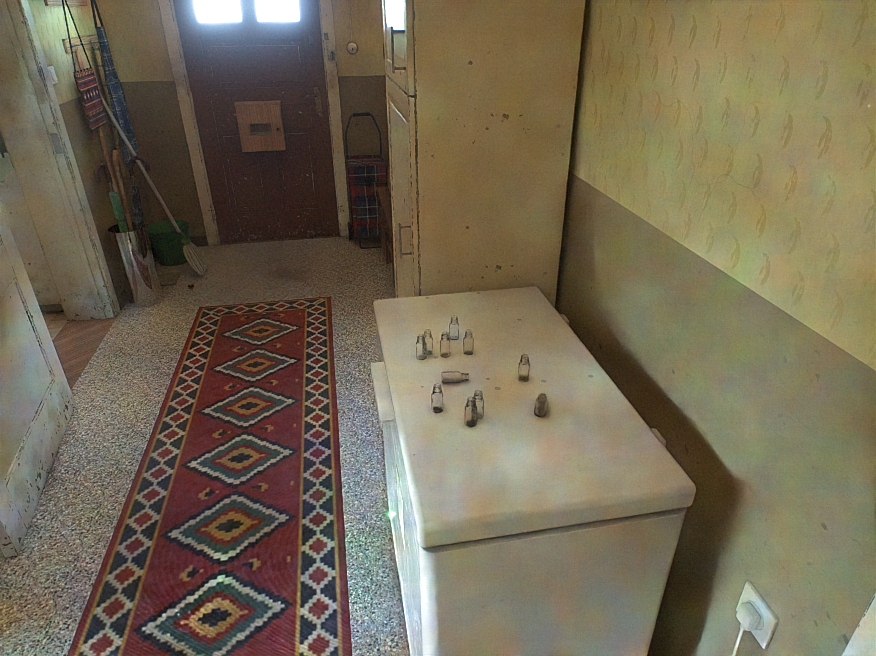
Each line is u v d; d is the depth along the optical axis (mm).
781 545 1022
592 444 1176
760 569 1083
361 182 4188
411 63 1514
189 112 4063
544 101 1621
